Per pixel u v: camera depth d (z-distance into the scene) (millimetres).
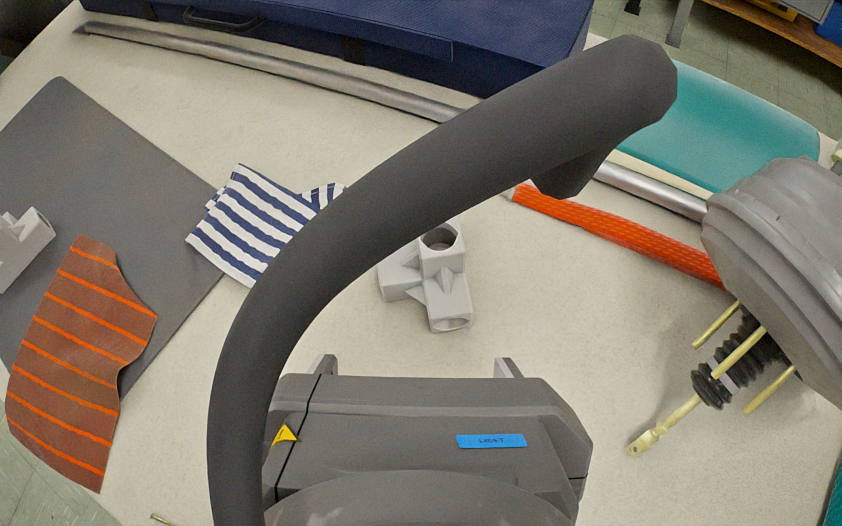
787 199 260
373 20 521
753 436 368
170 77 634
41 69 706
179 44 640
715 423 379
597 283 449
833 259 228
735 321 418
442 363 429
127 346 450
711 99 514
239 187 512
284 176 532
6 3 1021
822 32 1330
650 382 403
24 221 495
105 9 738
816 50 1311
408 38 515
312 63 612
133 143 577
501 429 144
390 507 82
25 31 1128
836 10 1219
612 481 370
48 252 515
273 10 566
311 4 547
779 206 264
